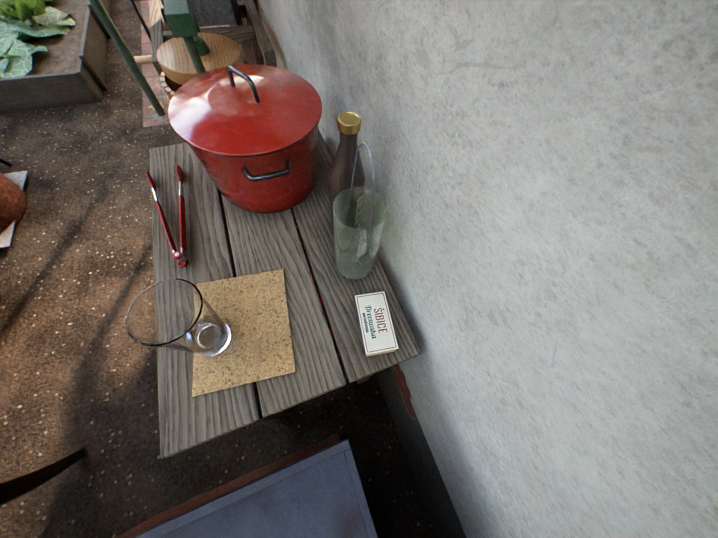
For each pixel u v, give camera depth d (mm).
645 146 145
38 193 1430
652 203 148
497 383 333
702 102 122
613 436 208
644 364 174
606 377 201
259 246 557
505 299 278
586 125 168
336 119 654
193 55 633
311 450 672
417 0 277
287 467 368
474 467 465
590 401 219
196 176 631
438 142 309
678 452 170
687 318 148
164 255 529
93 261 1276
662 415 173
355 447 1014
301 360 458
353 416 1062
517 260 249
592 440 227
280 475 363
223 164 465
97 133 1674
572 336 218
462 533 631
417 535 911
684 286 146
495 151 238
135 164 1580
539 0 173
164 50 752
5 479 892
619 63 145
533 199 216
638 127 145
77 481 905
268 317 485
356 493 361
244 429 1012
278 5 910
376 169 505
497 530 449
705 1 114
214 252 541
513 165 225
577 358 219
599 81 155
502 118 222
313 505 371
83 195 1448
